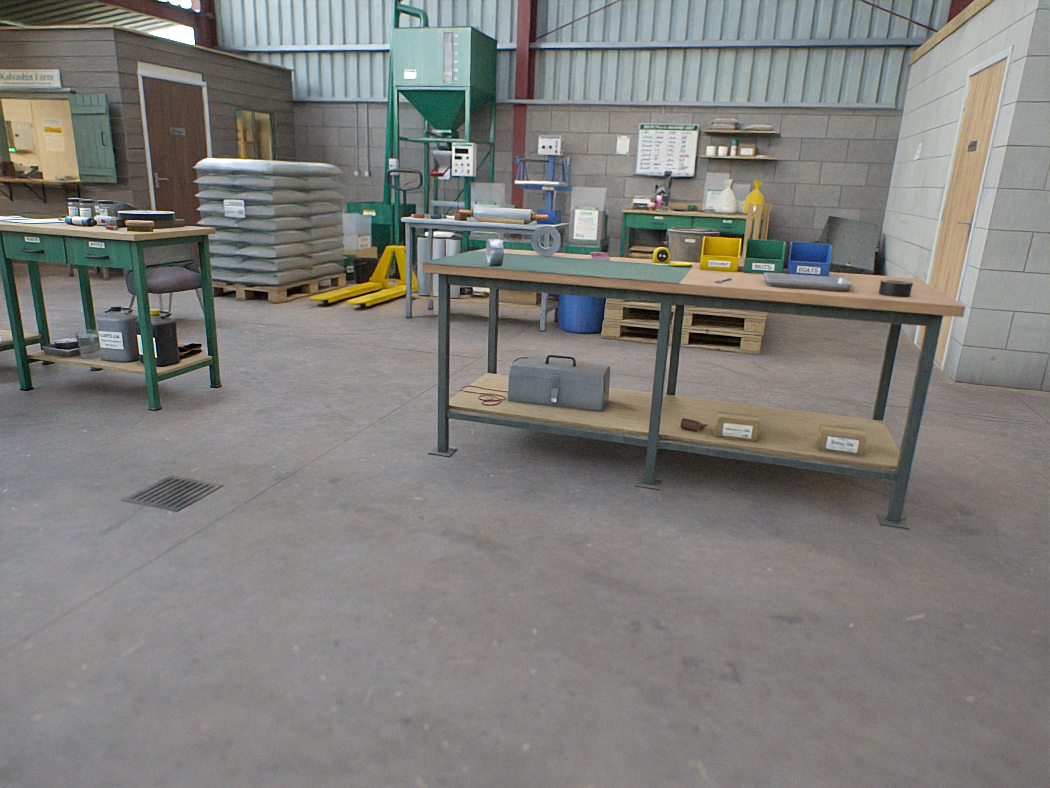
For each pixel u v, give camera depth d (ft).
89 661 5.971
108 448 10.377
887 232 26.069
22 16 31.434
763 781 5.046
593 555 7.979
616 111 28.915
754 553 8.166
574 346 17.838
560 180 30.298
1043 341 15.228
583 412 10.523
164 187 26.394
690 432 9.866
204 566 7.445
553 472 10.176
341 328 18.776
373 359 15.839
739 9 27.556
